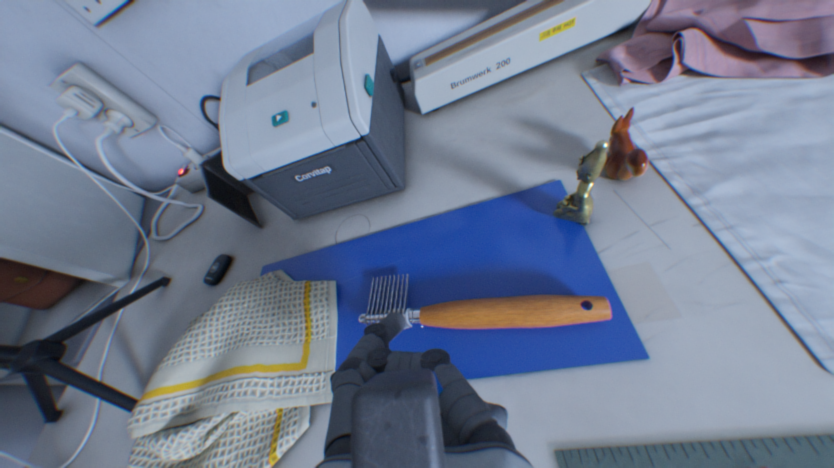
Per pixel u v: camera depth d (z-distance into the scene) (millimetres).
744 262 200
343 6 320
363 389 54
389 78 402
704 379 179
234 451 263
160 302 448
